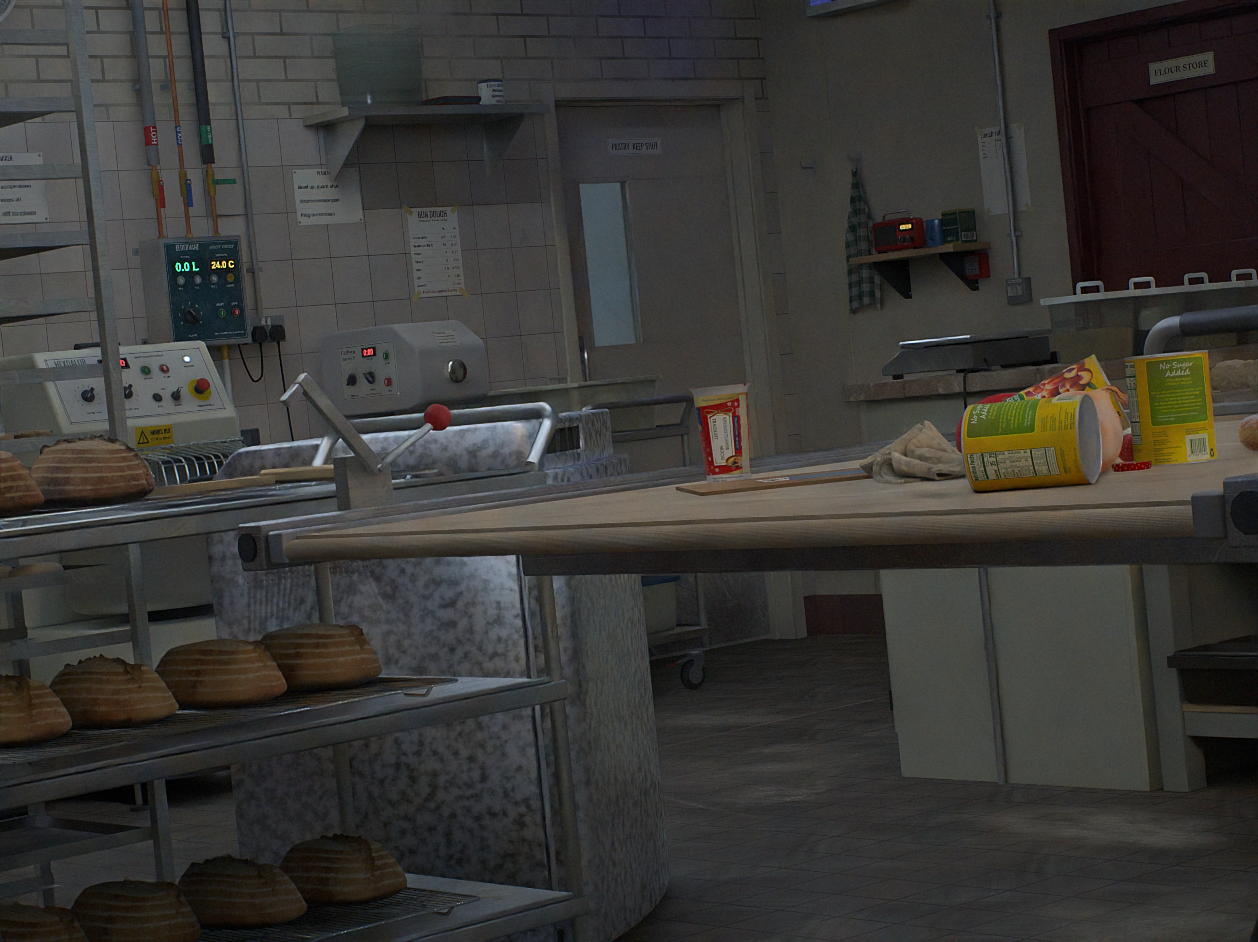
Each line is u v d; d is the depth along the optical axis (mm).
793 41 10155
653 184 10036
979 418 2316
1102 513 2021
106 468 3885
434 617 4797
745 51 10217
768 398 10234
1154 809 5853
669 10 9975
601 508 2767
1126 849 5432
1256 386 5810
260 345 8692
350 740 3895
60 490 3901
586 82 9685
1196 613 6104
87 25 8398
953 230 9474
